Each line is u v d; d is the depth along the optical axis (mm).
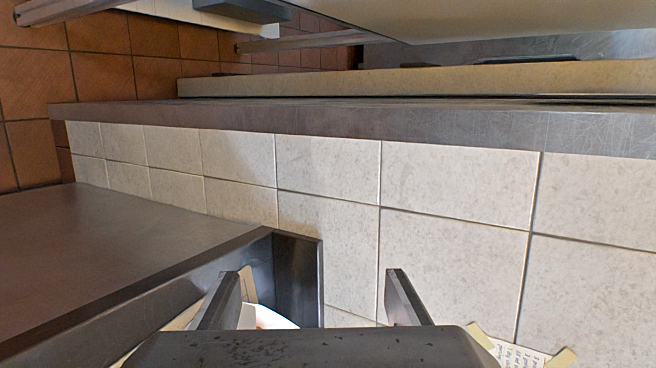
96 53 1213
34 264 550
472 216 480
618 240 398
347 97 1056
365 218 571
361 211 572
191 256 573
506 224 459
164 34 1404
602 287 416
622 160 381
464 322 518
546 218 432
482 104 642
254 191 693
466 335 106
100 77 1232
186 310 517
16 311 430
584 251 418
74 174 1110
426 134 488
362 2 729
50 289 479
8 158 1048
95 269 533
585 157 398
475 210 476
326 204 607
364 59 2468
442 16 850
